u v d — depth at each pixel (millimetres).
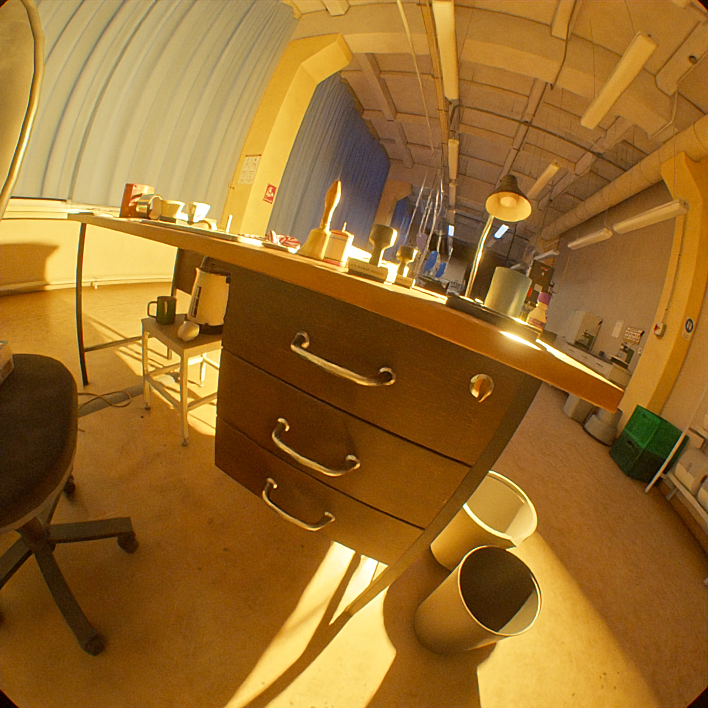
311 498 367
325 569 574
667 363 1502
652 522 818
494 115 3180
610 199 2711
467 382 255
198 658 242
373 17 1730
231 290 340
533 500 1027
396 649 375
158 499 578
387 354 280
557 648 308
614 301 3045
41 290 1334
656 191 1894
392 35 1800
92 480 500
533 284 3780
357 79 3680
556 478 1247
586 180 3586
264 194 3010
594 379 172
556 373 186
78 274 661
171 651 229
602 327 3280
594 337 3423
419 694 253
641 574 478
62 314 1196
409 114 4551
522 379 234
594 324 3387
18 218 878
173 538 494
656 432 1243
